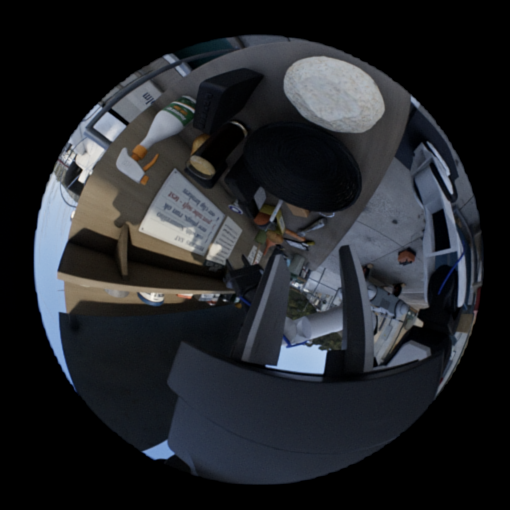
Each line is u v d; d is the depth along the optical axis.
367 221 1.390
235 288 0.369
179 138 0.295
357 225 1.606
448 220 0.091
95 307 0.223
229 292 0.741
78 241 0.141
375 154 0.137
